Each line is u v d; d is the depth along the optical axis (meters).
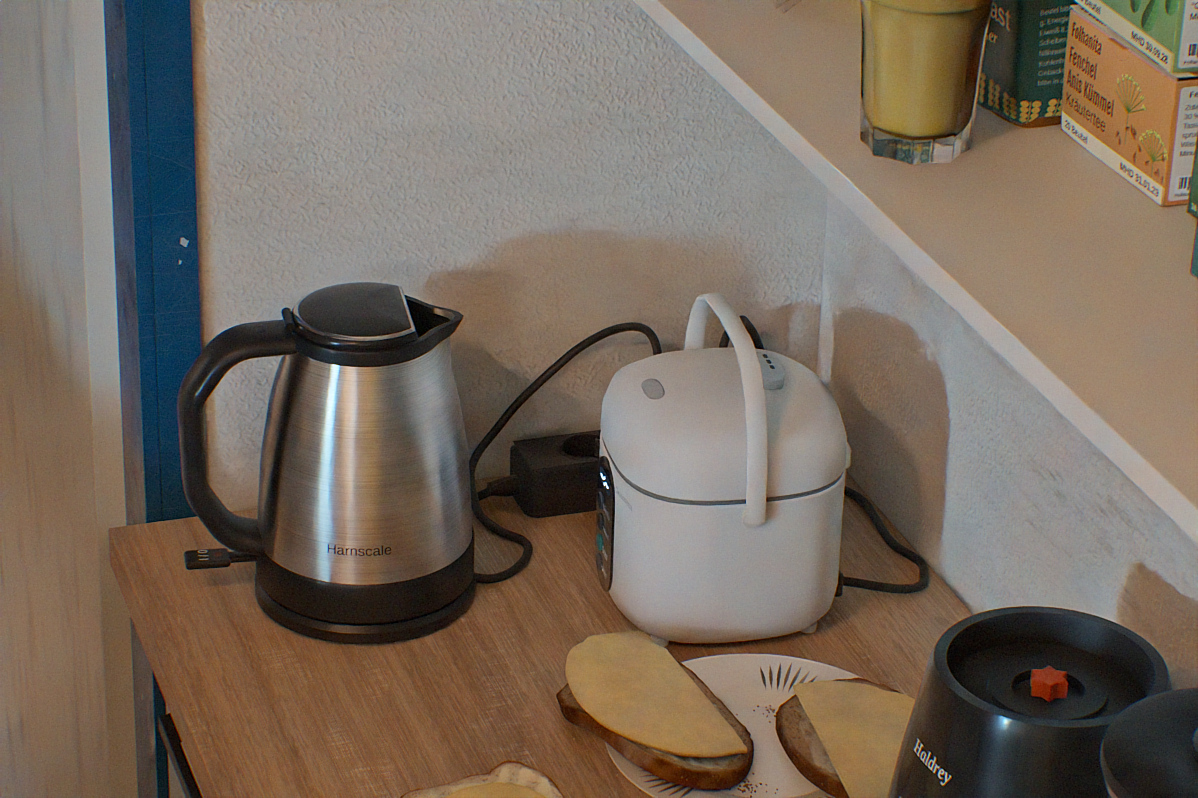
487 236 2.348
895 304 2.330
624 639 2.137
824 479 2.155
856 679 2.108
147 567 2.281
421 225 2.326
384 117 2.278
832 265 2.438
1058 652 1.898
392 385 2.131
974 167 1.768
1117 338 1.567
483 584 2.273
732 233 2.416
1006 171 1.763
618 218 2.378
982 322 1.599
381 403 2.130
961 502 2.258
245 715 2.105
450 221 2.332
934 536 2.312
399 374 2.132
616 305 2.410
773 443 2.132
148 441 2.319
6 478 3.044
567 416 2.438
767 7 2.004
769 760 2.062
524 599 2.255
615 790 2.036
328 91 2.255
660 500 2.141
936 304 2.259
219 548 2.232
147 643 2.220
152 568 2.280
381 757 2.063
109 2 2.230
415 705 2.122
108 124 2.365
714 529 2.143
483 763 2.060
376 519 2.151
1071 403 1.513
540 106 2.316
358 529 2.153
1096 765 1.792
